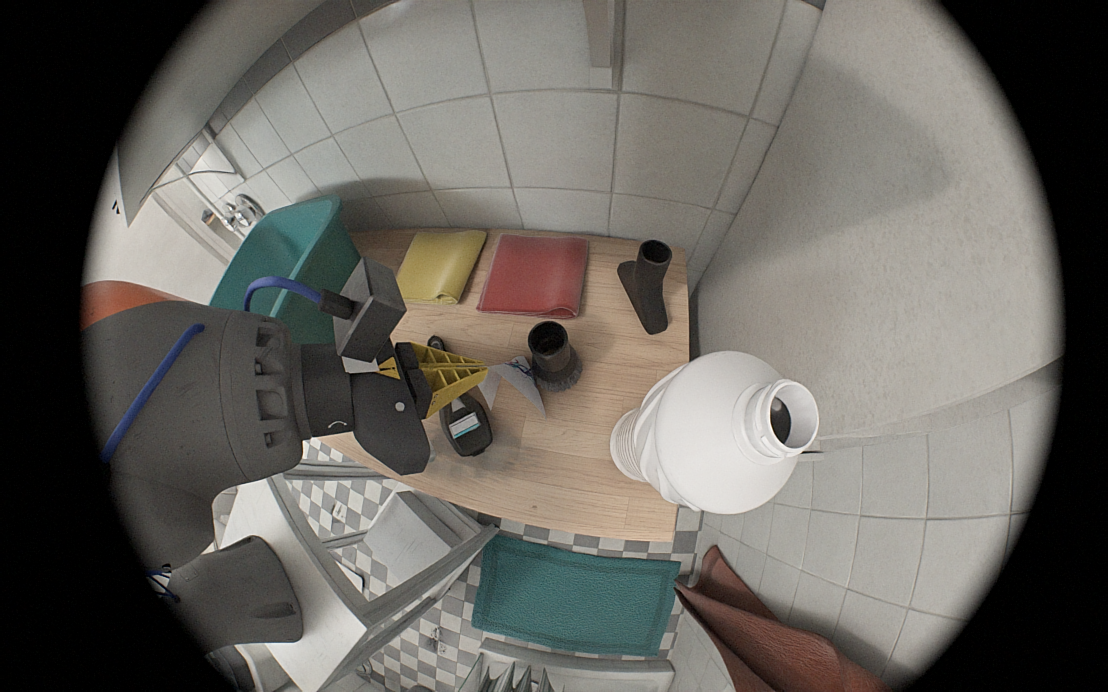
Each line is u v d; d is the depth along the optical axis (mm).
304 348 120
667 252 304
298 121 236
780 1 89
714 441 94
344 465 559
